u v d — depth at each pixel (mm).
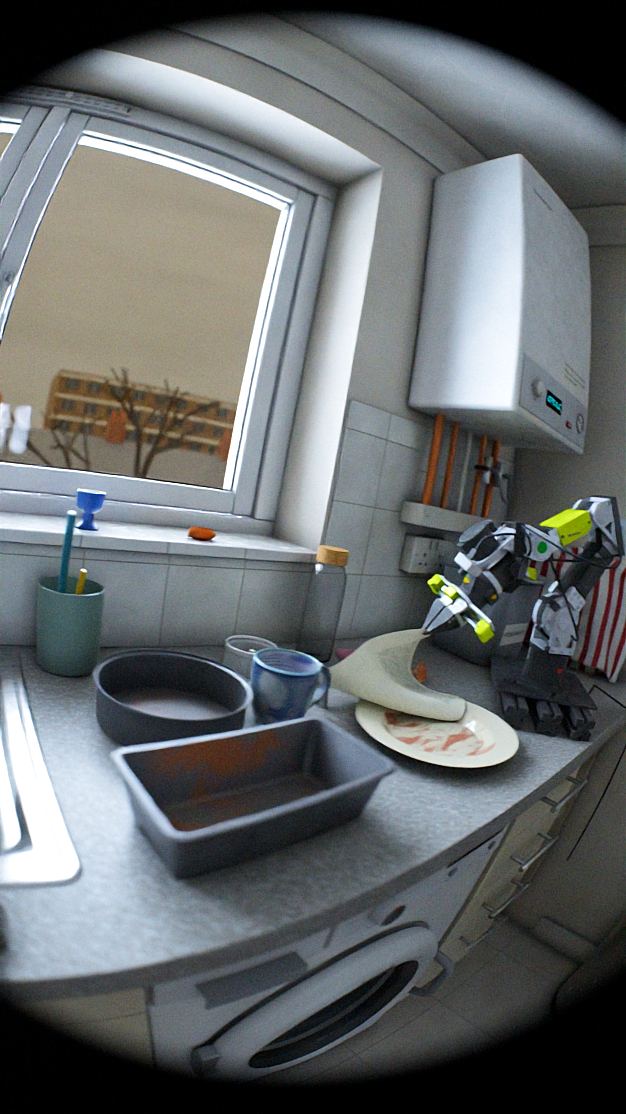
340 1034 523
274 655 675
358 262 949
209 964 252
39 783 384
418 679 878
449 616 778
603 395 1117
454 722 705
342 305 988
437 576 862
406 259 980
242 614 922
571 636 776
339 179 974
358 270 949
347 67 681
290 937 295
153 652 662
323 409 1021
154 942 243
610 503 751
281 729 495
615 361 1075
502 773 563
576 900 965
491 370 873
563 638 783
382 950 461
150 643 824
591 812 1022
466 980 873
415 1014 758
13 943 194
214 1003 295
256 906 304
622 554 757
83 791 400
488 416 949
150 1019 297
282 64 652
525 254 791
